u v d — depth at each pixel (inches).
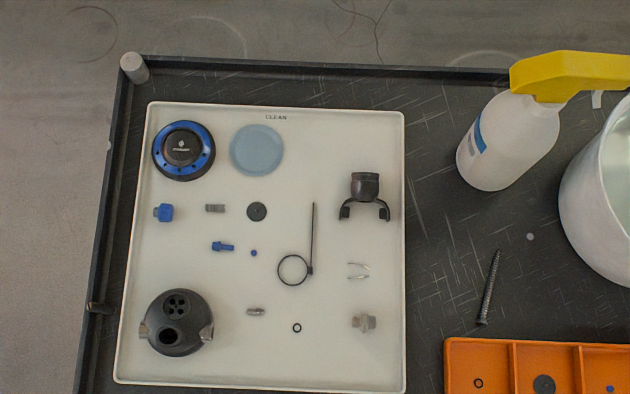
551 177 24.78
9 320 55.83
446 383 21.94
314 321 22.92
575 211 22.61
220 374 22.36
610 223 20.08
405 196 24.52
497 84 25.92
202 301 22.27
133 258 23.48
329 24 64.91
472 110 25.62
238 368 22.42
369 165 24.73
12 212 58.79
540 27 64.89
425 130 25.36
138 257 23.60
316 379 22.32
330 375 22.36
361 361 22.51
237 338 22.73
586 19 65.20
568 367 22.49
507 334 22.98
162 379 22.27
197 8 65.39
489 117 20.77
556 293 23.43
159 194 24.34
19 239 58.02
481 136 21.32
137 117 25.46
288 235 23.87
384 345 22.68
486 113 20.99
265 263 23.55
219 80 25.98
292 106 25.65
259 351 22.60
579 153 23.80
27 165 60.17
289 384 22.24
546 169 24.88
